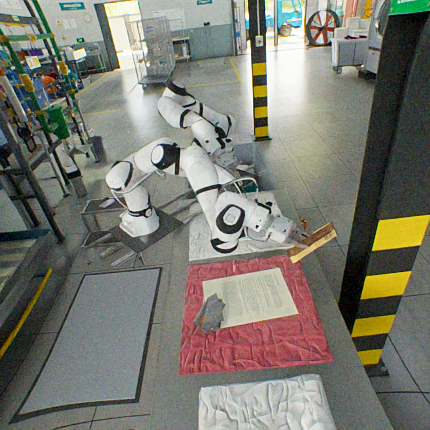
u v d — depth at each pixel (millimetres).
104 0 11275
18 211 2982
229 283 1268
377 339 1582
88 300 2391
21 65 3179
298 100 6315
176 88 1632
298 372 941
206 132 1404
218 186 1103
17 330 2031
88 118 6870
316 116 5394
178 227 1593
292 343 1023
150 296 2362
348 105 5733
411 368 1729
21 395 1845
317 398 847
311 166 3868
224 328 1097
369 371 1719
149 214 1537
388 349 1829
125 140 5385
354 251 1477
